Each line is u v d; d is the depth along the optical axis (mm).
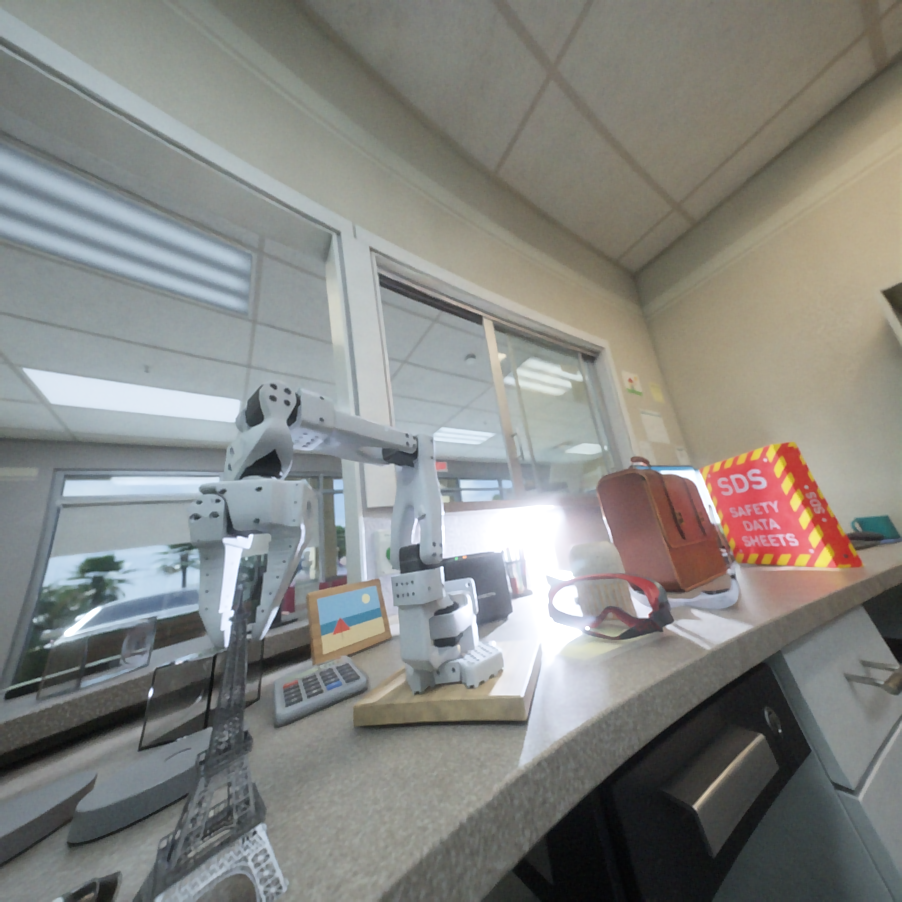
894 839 527
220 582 234
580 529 1488
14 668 3458
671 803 333
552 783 247
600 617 554
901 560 1044
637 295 2701
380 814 224
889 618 1818
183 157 979
